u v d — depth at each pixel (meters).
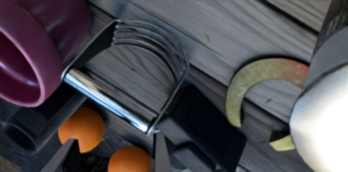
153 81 0.487
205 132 0.432
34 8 0.374
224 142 0.444
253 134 0.464
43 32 0.362
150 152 0.618
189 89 0.445
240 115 0.431
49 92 0.394
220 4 0.358
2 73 0.451
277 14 0.337
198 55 0.417
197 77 0.442
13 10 0.349
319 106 0.162
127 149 0.590
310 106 0.164
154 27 0.420
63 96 0.485
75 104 0.522
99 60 0.512
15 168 3.755
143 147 0.618
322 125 0.168
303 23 0.339
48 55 0.367
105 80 0.544
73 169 0.206
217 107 0.462
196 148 0.416
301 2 0.318
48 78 0.376
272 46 0.362
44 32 0.363
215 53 0.403
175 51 0.430
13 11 0.348
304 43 0.343
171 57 0.440
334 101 0.156
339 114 0.159
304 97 0.162
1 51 0.452
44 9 0.382
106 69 0.518
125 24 0.446
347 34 0.166
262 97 0.414
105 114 0.604
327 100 0.157
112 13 0.437
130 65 0.487
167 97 0.496
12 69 0.454
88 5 0.448
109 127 0.627
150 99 0.517
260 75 0.382
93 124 0.568
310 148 0.182
